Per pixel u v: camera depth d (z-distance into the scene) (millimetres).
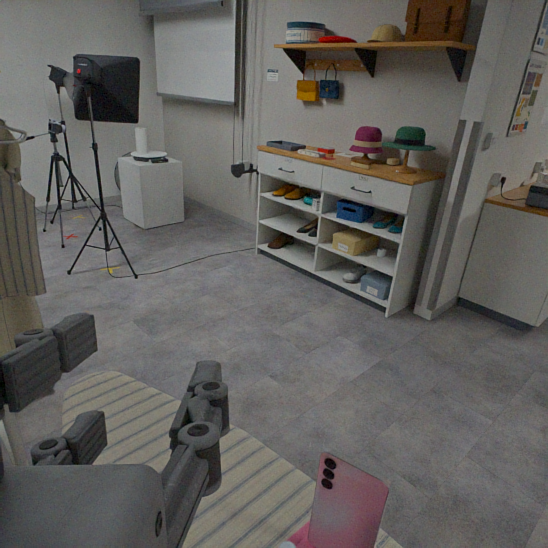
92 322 210
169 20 4039
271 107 3547
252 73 3609
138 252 3520
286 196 3216
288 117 3435
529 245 2516
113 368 2144
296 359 2292
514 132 2550
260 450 646
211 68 3761
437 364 2318
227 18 3446
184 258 3456
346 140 3074
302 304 2855
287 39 2893
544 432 1895
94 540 64
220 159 4264
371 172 2515
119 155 4677
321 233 3032
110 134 4528
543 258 2478
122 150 4680
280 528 535
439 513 1509
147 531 73
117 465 84
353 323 2665
